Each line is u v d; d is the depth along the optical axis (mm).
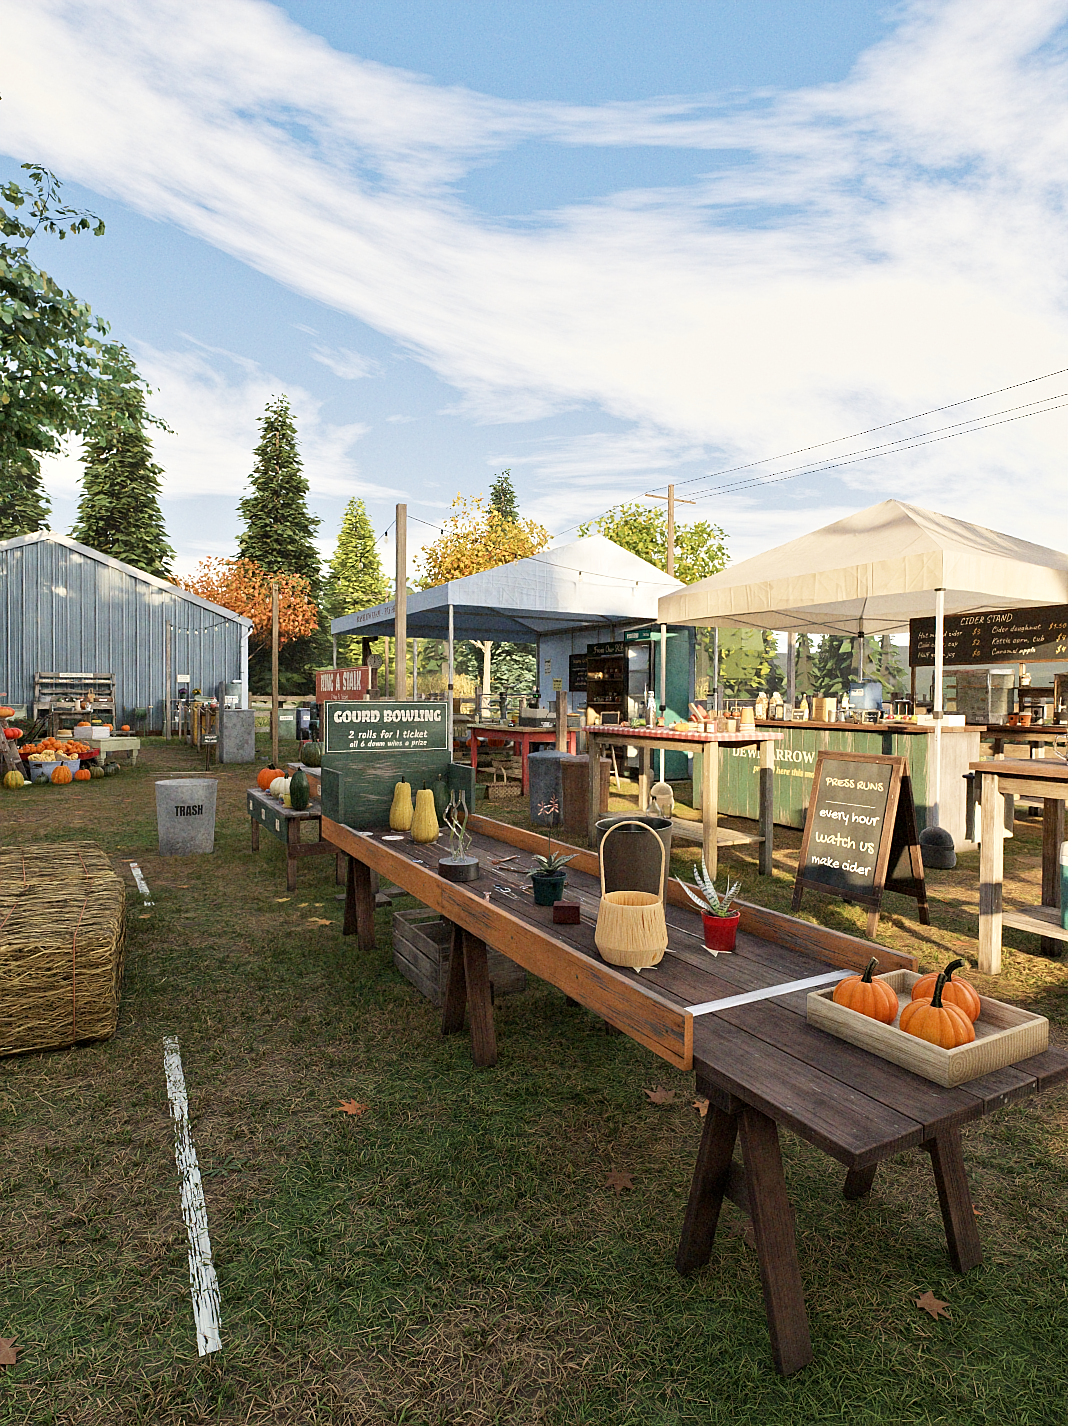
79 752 10215
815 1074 1338
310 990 2907
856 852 3809
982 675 7351
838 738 6149
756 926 2120
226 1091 2181
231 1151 1891
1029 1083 1321
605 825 2211
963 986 1494
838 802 3963
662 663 7703
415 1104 2100
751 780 6975
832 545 6883
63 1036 2414
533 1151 1904
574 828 6165
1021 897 4375
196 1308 1408
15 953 2351
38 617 18937
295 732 18989
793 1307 1309
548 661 13380
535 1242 1568
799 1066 1367
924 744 5506
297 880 4645
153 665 20208
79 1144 1906
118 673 19822
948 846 5093
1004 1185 1781
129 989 2920
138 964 3199
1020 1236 1609
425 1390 1244
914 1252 1561
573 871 2880
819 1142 1163
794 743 6540
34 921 2589
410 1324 1372
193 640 20659
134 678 20001
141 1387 1248
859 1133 1158
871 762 3844
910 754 5601
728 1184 1484
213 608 20821
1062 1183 1778
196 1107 2092
